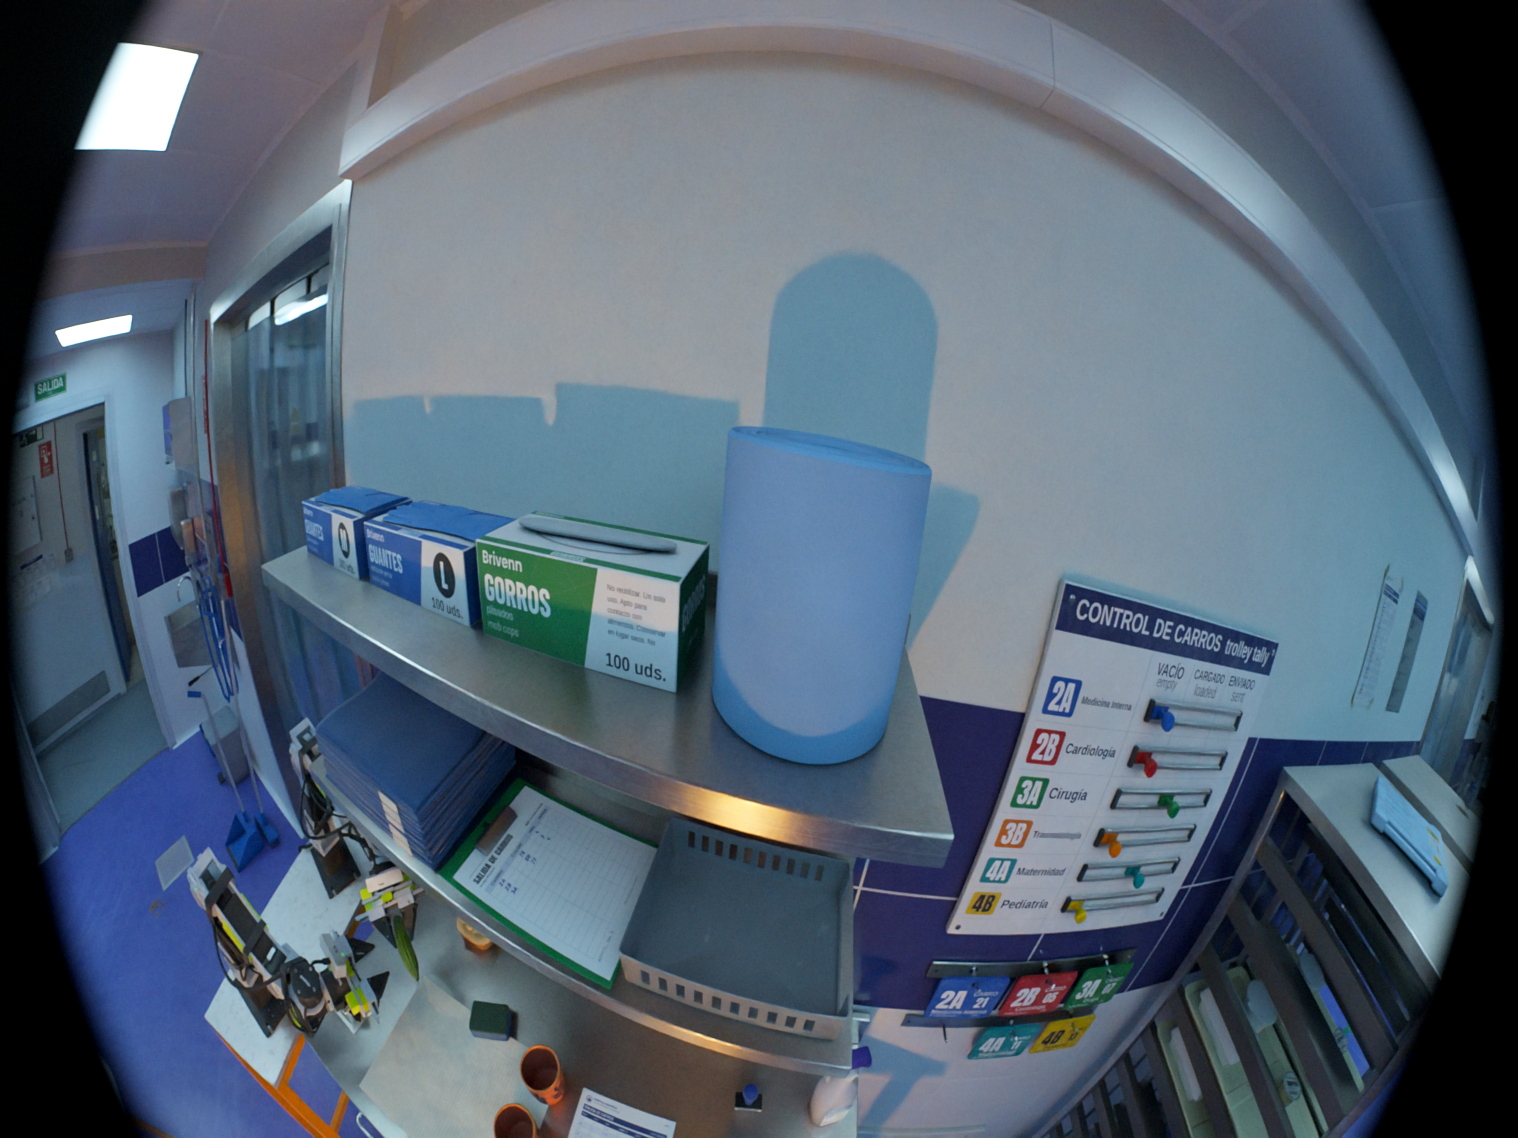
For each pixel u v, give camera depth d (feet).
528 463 2.029
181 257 1.919
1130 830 1.800
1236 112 0.830
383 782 1.617
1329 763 1.380
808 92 1.412
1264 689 1.441
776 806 1.025
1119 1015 2.308
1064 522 1.629
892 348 1.621
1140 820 1.797
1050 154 1.265
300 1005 1.119
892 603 1.089
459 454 2.101
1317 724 1.384
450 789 1.820
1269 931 1.489
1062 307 1.424
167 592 3.966
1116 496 1.545
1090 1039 2.425
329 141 1.744
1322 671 1.313
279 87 1.265
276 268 2.116
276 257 2.041
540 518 1.505
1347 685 1.230
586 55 1.378
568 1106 1.922
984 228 1.423
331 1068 1.303
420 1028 1.924
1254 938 1.264
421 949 2.424
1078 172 1.251
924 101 1.332
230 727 4.569
